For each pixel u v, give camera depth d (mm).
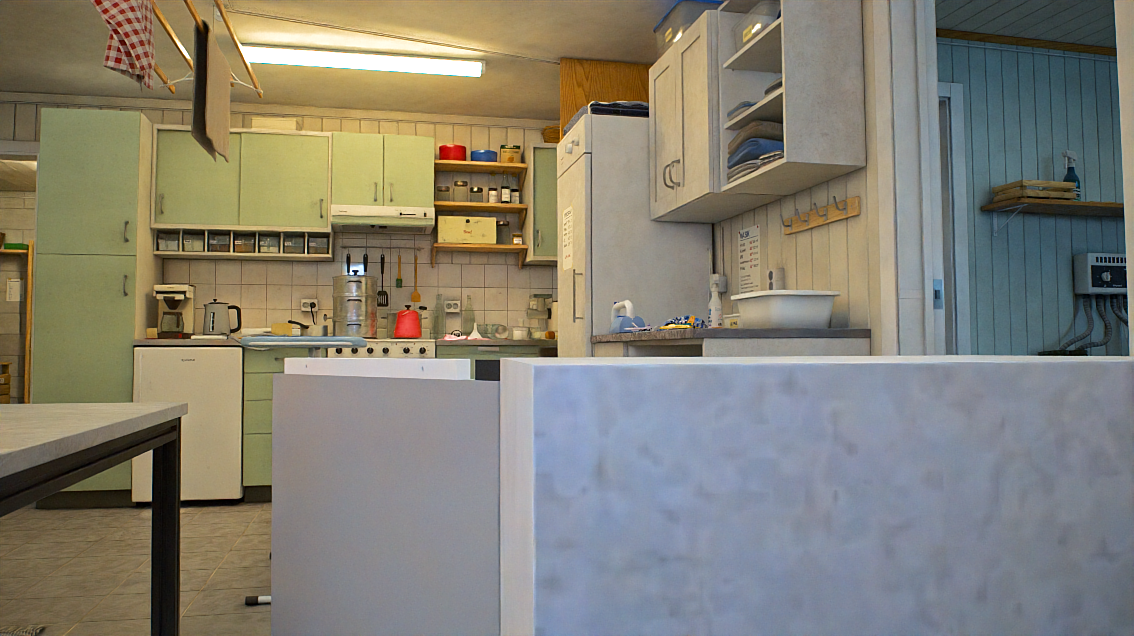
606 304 3743
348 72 4590
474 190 5345
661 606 490
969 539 516
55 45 4121
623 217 3780
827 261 2894
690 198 3298
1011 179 4046
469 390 1037
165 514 1670
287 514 1334
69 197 4393
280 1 3642
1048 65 4130
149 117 5042
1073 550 524
